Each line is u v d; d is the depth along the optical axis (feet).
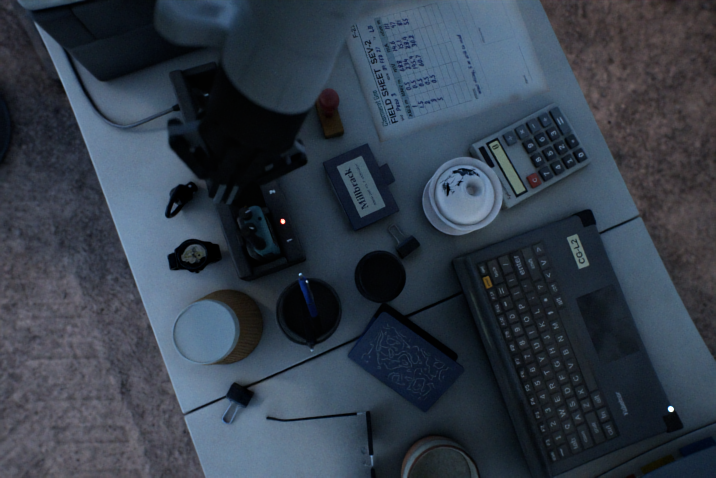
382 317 1.845
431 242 2.071
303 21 0.802
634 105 4.977
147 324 4.220
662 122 4.979
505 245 2.029
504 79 2.209
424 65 2.180
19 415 4.032
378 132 2.114
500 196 1.893
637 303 2.121
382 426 1.944
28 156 4.326
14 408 4.036
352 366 1.966
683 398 2.080
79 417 4.065
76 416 4.064
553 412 1.944
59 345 4.129
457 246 2.080
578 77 4.962
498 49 2.226
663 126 4.973
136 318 4.219
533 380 1.955
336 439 1.920
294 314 1.963
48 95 4.419
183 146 1.135
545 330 1.993
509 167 2.094
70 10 1.619
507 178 2.080
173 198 1.842
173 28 0.893
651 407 1.991
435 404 1.976
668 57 5.085
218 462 1.867
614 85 4.988
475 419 1.983
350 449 1.920
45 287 4.183
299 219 2.030
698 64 5.098
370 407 1.950
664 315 2.125
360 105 2.128
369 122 2.121
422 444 1.855
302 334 1.955
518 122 2.143
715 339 4.699
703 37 5.140
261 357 1.937
